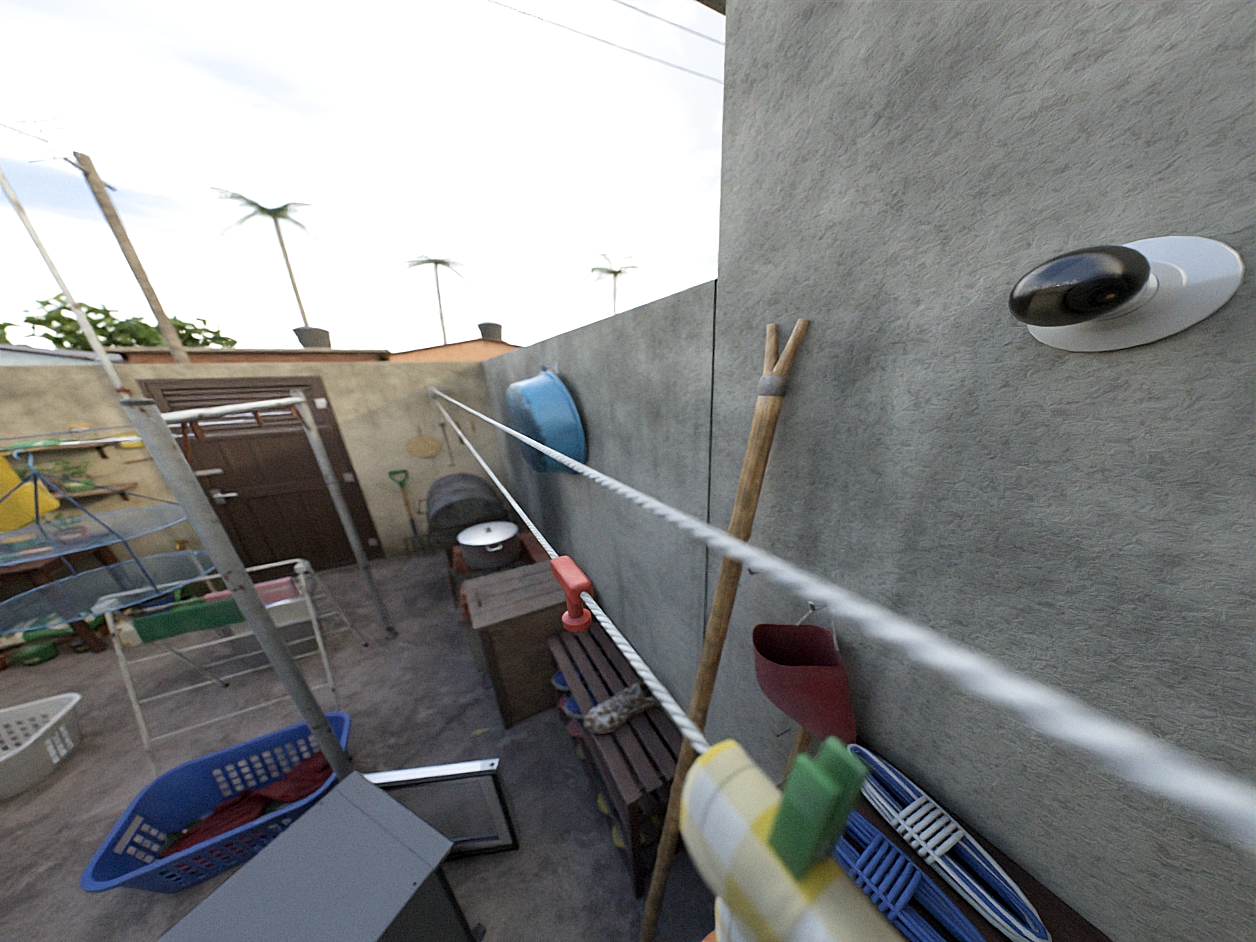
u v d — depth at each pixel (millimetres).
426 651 2119
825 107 430
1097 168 280
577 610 274
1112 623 326
